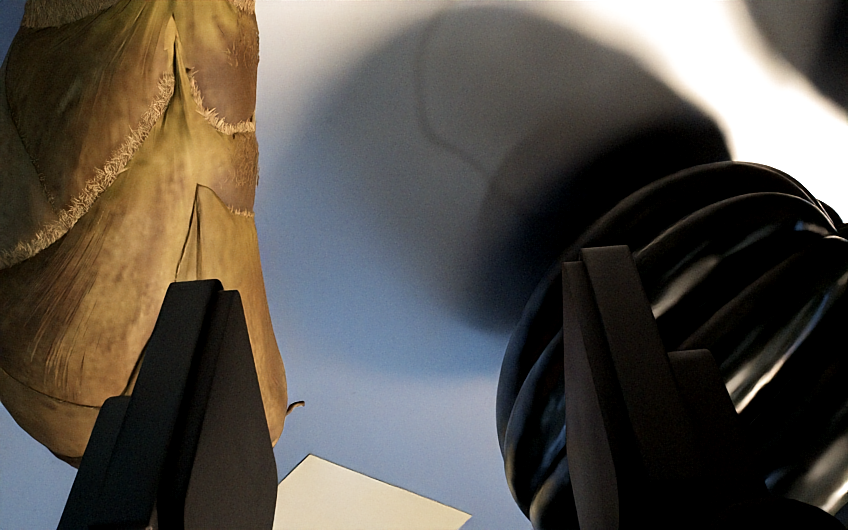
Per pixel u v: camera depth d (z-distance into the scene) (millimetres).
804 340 239
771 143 324
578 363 111
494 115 280
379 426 340
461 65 267
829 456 237
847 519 260
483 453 368
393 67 261
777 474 240
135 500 88
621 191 314
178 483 91
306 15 244
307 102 258
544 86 280
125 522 86
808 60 308
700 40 289
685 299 253
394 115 269
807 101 319
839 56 312
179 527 88
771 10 292
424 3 253
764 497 86
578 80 283
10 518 308
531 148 292
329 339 309
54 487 307
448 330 324
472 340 331
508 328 333
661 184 276
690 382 108
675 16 281
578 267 116
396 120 270
